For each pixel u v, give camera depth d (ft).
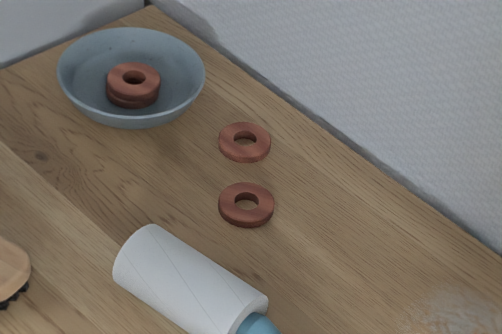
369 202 2.672
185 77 2.879
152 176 2.647
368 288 2.461
